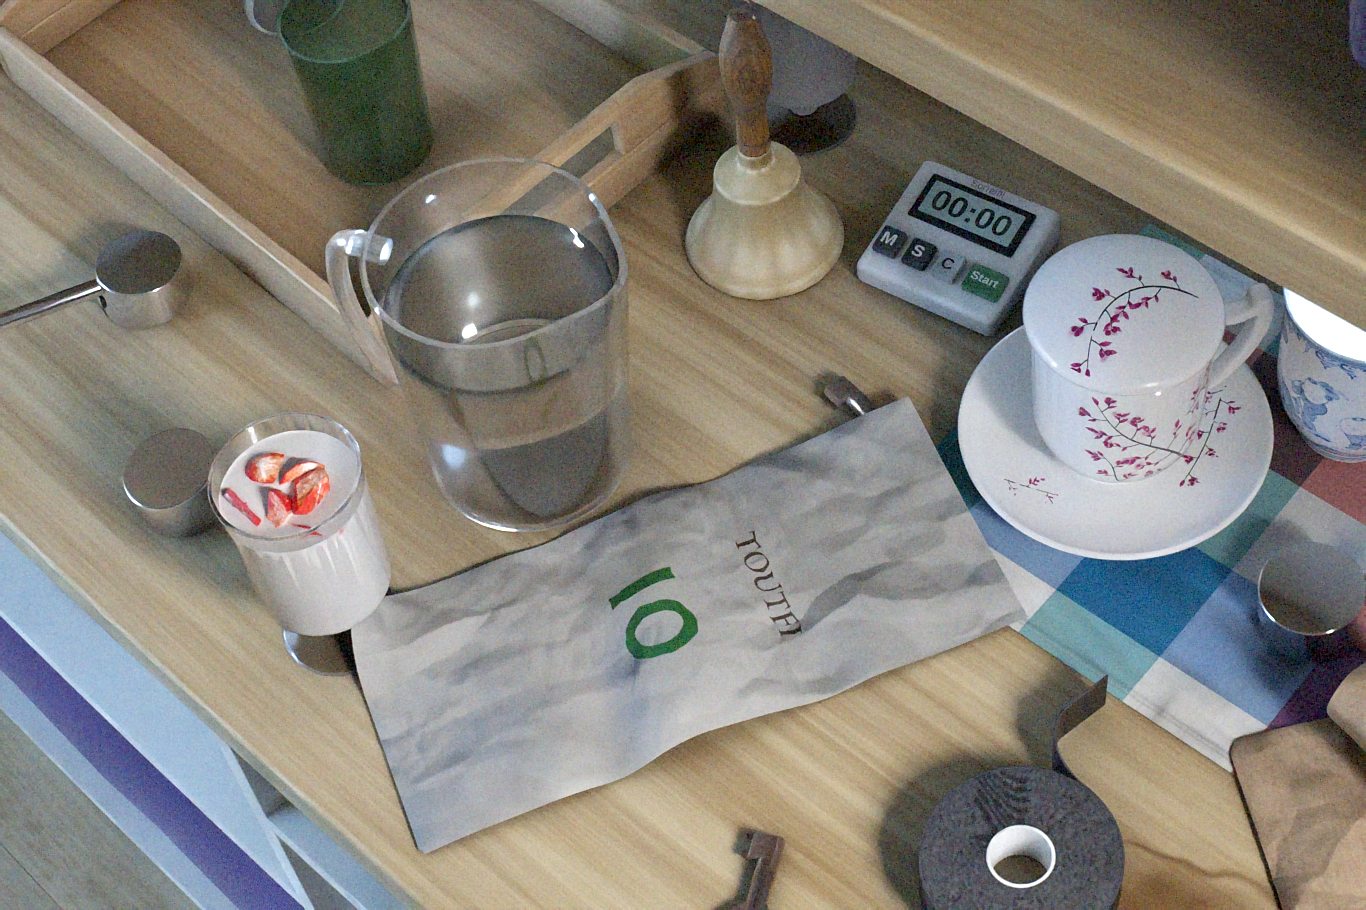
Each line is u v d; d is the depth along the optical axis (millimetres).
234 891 1663
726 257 1151
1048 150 601
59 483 1125
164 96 1308
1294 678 953
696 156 1225
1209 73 586
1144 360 951
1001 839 901
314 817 990
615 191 1201
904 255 1128
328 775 989
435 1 1333
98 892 1935
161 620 1059
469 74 1285
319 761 995
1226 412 1045
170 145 1278
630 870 938
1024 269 1113
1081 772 939
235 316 1189
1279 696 948
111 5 1368
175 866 1827
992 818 903
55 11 1340
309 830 1277
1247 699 949
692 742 977
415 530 1077
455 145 1247
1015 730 958
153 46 1340
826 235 1157
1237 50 590
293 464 979
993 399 1068
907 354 1111
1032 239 1121
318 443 985
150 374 1168
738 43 1068
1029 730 957
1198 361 952
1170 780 930
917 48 617
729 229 1143
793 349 1123
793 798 951
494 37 1304
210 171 1259
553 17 1309
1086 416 976
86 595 1075
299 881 1347
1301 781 909
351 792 982
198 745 1474
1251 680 956
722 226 1147
